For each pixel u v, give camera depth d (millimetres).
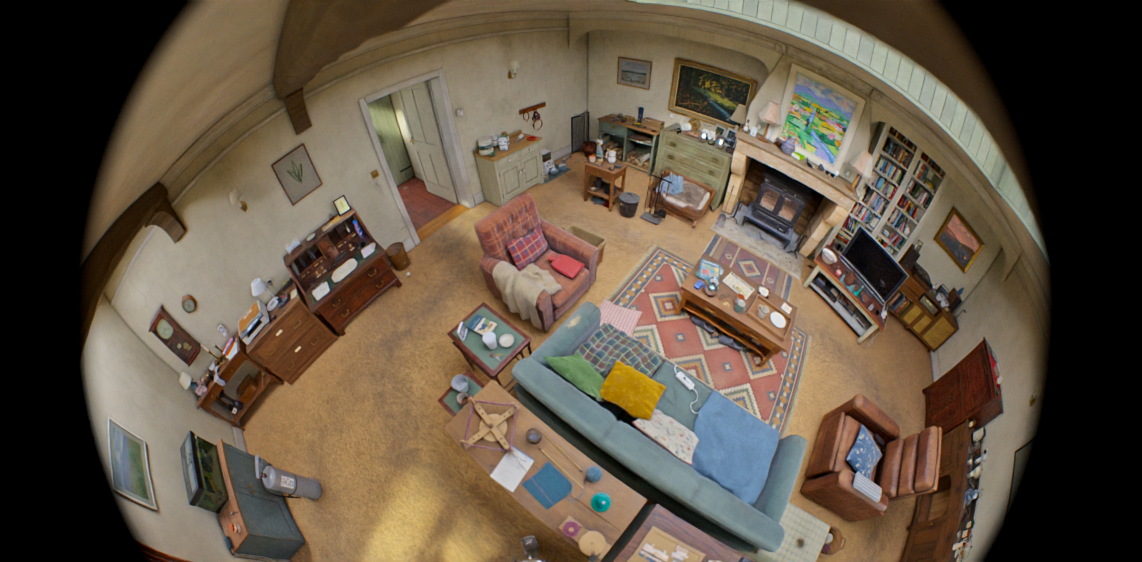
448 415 2316
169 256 905
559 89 4039
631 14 2603
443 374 2550
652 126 4034
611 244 3536
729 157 3253
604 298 2951
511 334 2139
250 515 1023
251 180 1510
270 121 1378
